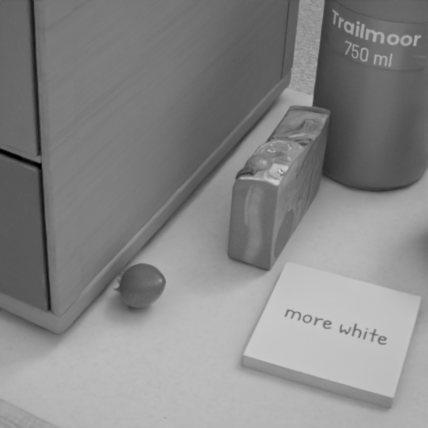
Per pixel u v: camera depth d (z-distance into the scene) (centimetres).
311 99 67.9
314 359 45.3
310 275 50.5
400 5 51.5
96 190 45.0
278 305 48.5
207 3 50.5
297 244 54.1
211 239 54.2
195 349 46.8
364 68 54.1
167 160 51.7
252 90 60.8
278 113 66.1
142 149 48.4
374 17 52.3
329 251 53.6
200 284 51.0
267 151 51.2
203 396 44.2
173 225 55.2
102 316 48.6
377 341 46.4
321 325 47.3
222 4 52.4
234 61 56.5
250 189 49.5
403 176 57.9
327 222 55.8
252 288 50.8
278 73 64.6
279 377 45.3
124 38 43.2
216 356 46.4
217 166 60.5
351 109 55.9
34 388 44.2
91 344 46.9
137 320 48.5
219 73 54.9
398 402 44.0
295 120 55.1
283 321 47.5
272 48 62.0
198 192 58.1
